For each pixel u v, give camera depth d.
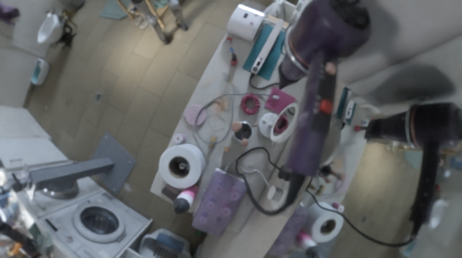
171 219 1.411
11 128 0.933
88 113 1.464
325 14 0.134
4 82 0.969
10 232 0.313
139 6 0.944
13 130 0.943
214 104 0.667
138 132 1.456
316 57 0.168
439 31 0.096
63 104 1.469
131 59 1.497
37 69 1.422
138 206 1.415
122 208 1.320
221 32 1.514
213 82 0.672
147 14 1.079
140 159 1.442
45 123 1.454
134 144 1.450
